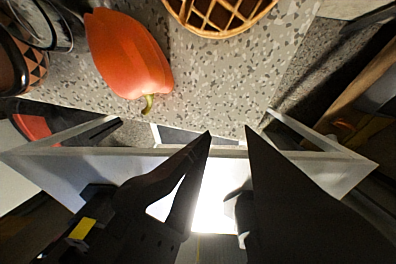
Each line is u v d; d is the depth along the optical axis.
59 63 0.180
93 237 0.343
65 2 0.145
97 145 1.437
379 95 0.581
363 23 0.649
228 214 0.406
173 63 0.166
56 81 0.195
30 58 0.133
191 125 0.216
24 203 1.831
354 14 0.678
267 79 0.166
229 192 0.355
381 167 0.732
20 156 0.336
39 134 0.738
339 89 0.912
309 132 0.385
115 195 0.055
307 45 0.792
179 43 0.153
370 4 0.607
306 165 0.273
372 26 0.739
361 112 0.690
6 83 0.159
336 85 0.899
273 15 0.134
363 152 0.806
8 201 0.892
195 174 0.085
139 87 0.124
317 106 0.987
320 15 0.713
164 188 0.058
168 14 0.140
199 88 0.180
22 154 0.335
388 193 0.654
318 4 0.128
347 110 0.689
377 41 0.771
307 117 1.041
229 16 0.128
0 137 0.974
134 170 0.336
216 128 0.215
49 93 0.207
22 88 0.142
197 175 0.083
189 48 0.155
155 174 0.065
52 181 0.393
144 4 0.138
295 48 0.147
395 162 0.694
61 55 0.174
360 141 0.768
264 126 1.121
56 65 0.182
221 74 0.168
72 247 0.055
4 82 0.159
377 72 0.592
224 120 0.205
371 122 0.700
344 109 0.687
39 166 0.355
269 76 0.164
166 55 0.161
